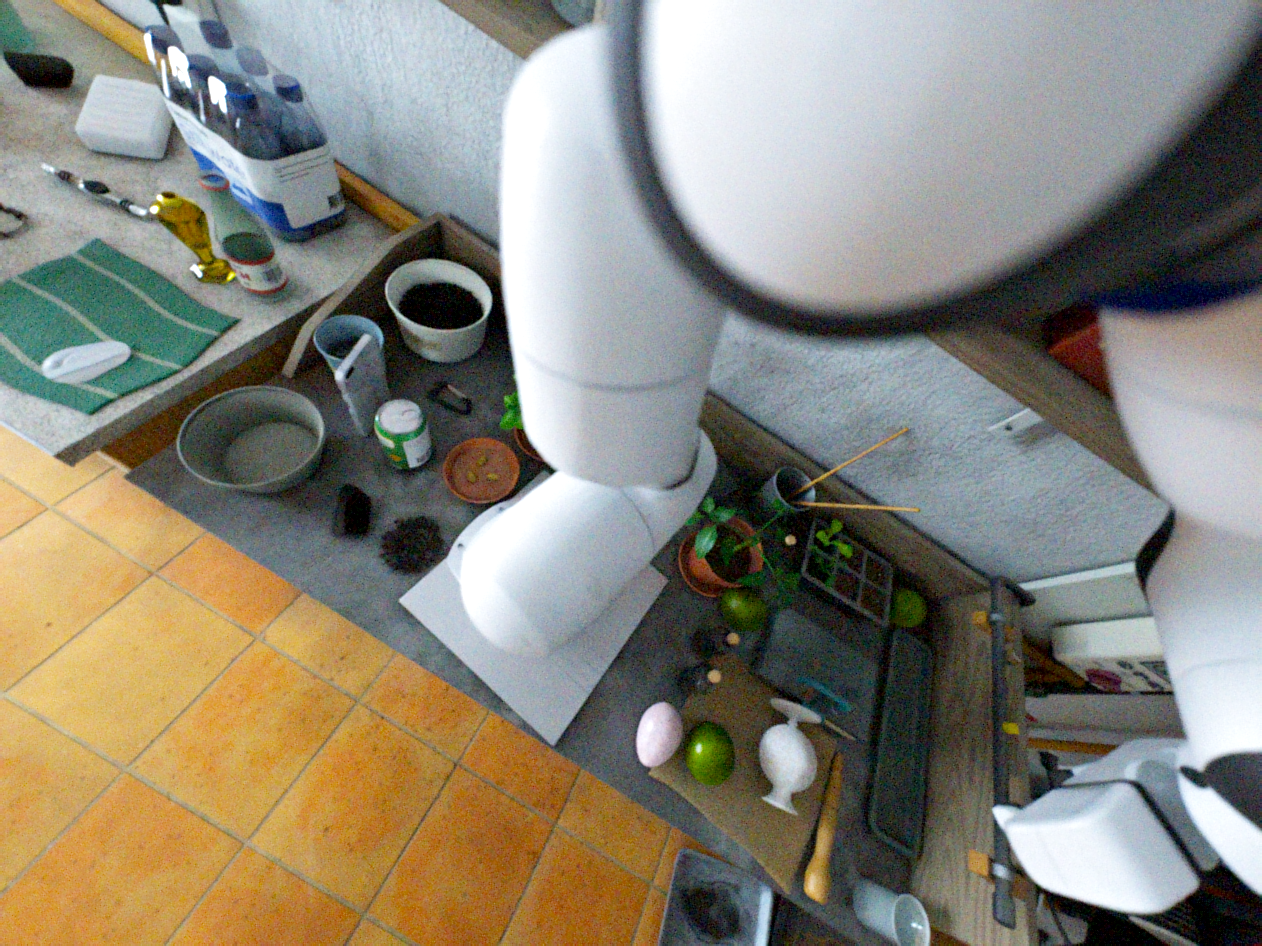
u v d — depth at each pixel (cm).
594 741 58.9
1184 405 12.5
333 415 67.0
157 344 59.4
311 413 61.1
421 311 74.6
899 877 63.9
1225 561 25.3
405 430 58.3
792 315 8.3
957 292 7.0
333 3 61.1
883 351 61.0
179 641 112.0
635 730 61.1
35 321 55.8
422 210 81.6
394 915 102.9
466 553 59.3
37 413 51.8
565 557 29.3
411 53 61.1
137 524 119.9
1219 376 11.3
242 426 60.9
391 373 73.4
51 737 97.9
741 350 71.4
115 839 94.4
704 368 21.2
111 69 77.7
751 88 5.7
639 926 116.6
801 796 64.3
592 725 59.7
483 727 124.9
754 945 122.5
